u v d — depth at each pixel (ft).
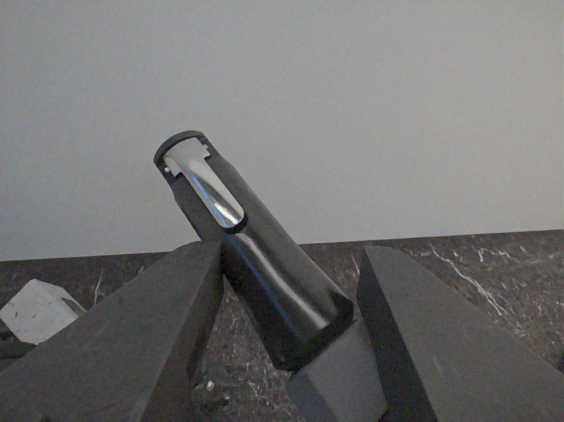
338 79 1.028
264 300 0.342
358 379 0.299
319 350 0.318
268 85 1.040
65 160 1.277
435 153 1.274
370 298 0.335
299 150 1.253
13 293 1.702
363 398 0.292
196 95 1.065
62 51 0.948
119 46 0.939
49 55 0.957
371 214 1.572
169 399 0.224
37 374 0.205
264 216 0.398
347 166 1.322
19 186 1.388
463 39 0.937
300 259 0.370
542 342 1.311
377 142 1.227
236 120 1.142
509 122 1.164
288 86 1.044
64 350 0.223
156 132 1.178
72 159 1.273
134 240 1.720
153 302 0.272
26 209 1.509
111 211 1.528
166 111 1.110
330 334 0.320
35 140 1.199
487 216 1.597
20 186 1.388
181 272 0.315
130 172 1.332
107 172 1.331
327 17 0.887
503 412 0.186
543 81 1.042
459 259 1.617
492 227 1.671
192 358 0.272
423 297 0.285
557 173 1.370
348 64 0.990
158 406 0.205
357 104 1.099
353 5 0.865
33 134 1.178
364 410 0.288
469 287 1.506
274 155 1.271
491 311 1.418
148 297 0.278
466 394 0.196
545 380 0.208
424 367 0.214
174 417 0.235
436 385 0.202
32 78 1.012
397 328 0.251
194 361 0.278
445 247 1.674
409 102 1.095
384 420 0.293
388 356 0.271
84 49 0.945
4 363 0.621
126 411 0.182
